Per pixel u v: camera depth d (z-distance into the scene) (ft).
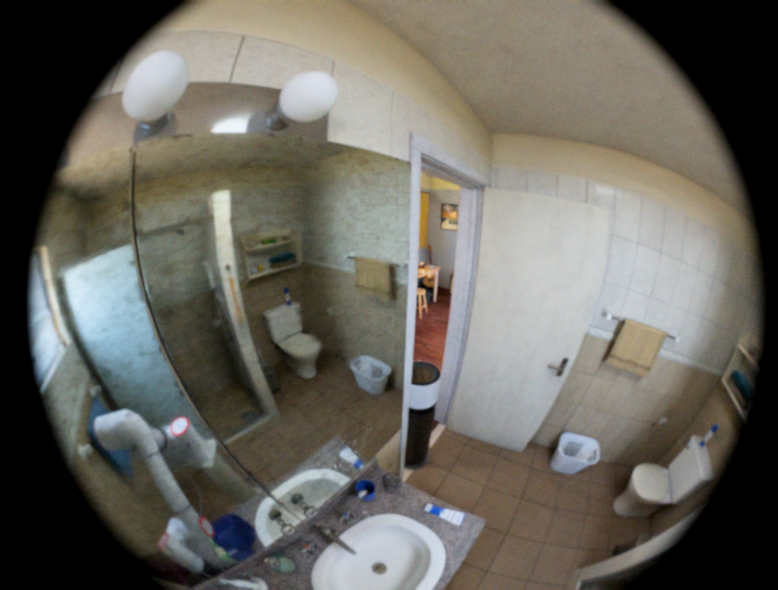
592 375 3.915
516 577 1.690
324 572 1.136
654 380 2.737
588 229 2.920
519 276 3.953
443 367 5.824
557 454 4.168
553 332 3.866
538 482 4.032
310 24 0.579
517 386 4.643
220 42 0.298
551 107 1.967
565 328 3.699
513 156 3.709
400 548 1.770
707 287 1.427
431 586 1.029
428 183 15.554
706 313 1.508
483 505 3.785
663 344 2.527
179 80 0.189
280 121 0.736
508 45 0.995
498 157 3.905
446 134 2.245
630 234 2.687
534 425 4.648
